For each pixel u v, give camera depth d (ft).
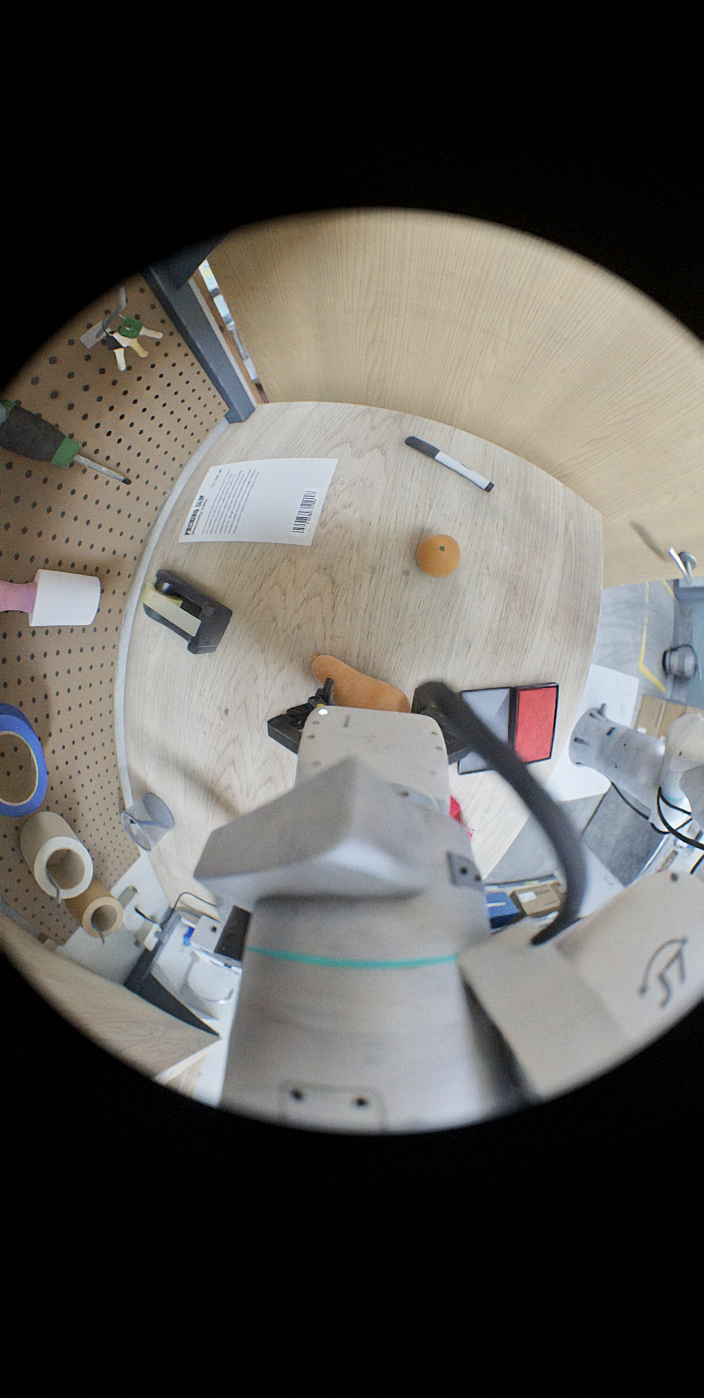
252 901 0.233
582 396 0.315
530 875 4.604
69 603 0.375
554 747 1.146
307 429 0.957
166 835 1.185
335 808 0.209
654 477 0.412
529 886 4.287
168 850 1.203
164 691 1.086
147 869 1.170
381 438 0.976
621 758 1.189
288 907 0.193
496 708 1.106
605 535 1.299
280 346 0.441
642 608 3.944
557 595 1.069
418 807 0.334
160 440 0.509
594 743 1.536
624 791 3.669
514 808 1.177
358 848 0.175
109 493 0.433
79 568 0.464
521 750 1.092
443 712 0.188
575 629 1.087
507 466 0.993
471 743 0.168
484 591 1.065
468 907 0.203
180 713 1.098
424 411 1.031
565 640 1.091
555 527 1.031
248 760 1.124
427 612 1.072
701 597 2.561
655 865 1.486
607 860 3.007
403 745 0.589
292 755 1.123
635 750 1.083
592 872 3.287
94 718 0.754
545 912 3.313
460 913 0.190
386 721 0.681
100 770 0.779
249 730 1.110
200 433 0.722
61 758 0.458
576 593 1.068
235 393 0.642
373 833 0.197
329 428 0.961
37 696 0.323
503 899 3.909
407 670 1.094
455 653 1.090
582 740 1.688
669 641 4.047
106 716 0.858
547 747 1.096
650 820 0.754
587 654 1.101
